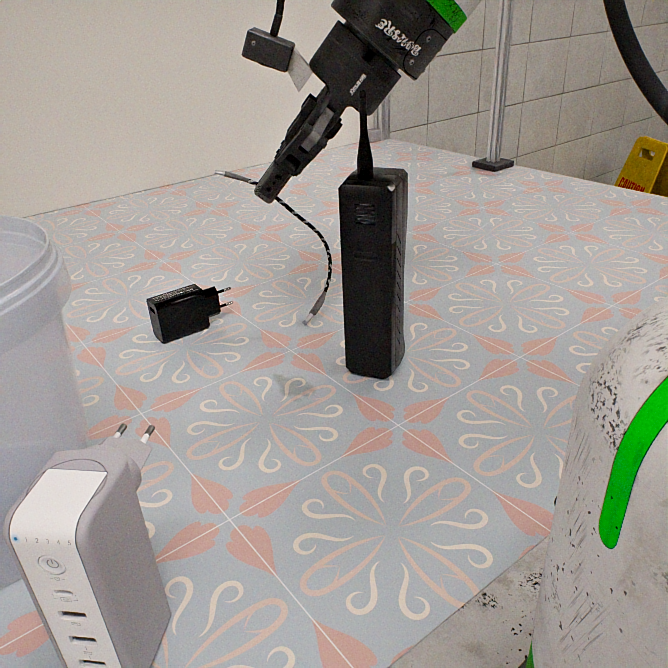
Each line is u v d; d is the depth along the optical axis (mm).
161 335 663
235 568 405
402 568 398
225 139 1269
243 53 531
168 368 626
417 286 767
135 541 322
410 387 576
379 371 583
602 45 2450
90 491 290
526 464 478
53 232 1011
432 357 620
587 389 172
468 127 2147
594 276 768
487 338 648
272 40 526
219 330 691
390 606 375
